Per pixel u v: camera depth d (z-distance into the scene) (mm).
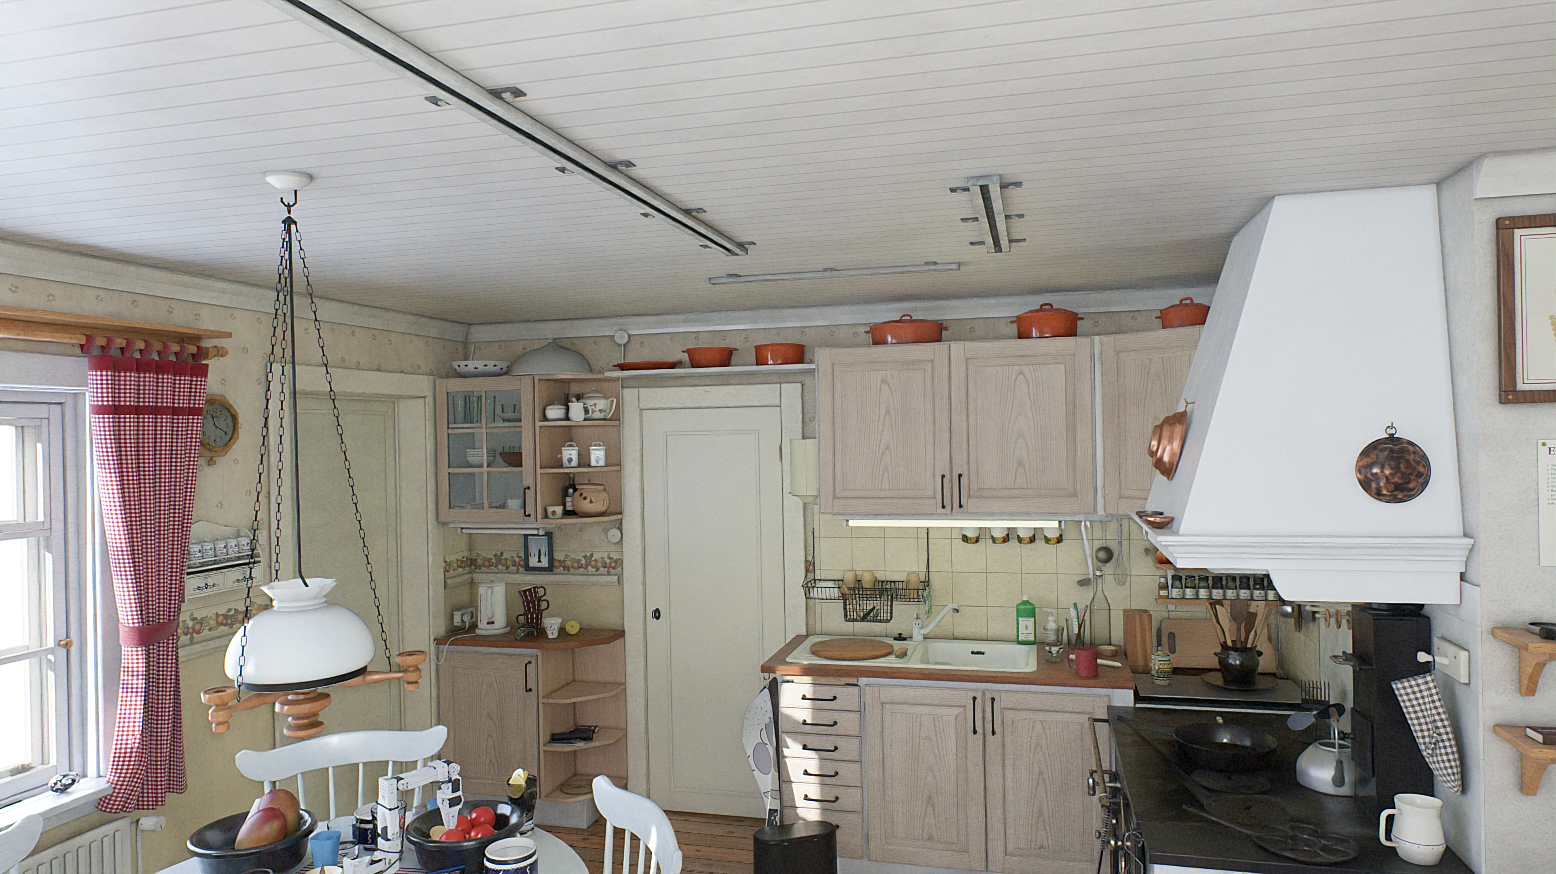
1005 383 4054
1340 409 2407
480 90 1620
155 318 3284
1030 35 1457
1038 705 3757
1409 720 2389
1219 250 3298
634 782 4827
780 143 1978
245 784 3618
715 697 4743
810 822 3861
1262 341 2474
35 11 1312
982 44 1488
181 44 1429
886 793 3915
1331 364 2426
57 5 1295
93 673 3049
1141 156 2125
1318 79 1668
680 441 4780
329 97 1662
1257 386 2463
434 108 1728
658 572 4814
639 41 1451
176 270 3288
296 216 2536
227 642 3525
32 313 2740
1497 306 2208
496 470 4665
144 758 3069
